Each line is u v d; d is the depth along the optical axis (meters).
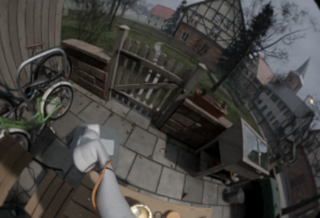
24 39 0.486
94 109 1.434
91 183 0.348
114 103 1.667
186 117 1.347
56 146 0.876
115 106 1.635
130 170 1.096
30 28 0.478
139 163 1.196
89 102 1.472
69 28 3.564
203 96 1.187
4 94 0.391
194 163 1.482
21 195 0.303
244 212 0.964
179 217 0.338
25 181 0.430
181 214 0.369
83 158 0.242
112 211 0.132
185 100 1.169
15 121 0.419
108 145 0.904
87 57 1.192
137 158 1.231
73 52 1.197
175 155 1.465
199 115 1.252
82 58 1.227
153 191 1.011
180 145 1.627
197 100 1.158
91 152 0.257
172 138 1.662
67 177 0.743
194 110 1.200
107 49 3.015
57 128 1.004
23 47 0.533
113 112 1.551
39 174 0.584
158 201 0.396
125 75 1.325
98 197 0.158
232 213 0.950
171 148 1.525
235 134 0.984
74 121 1.178
